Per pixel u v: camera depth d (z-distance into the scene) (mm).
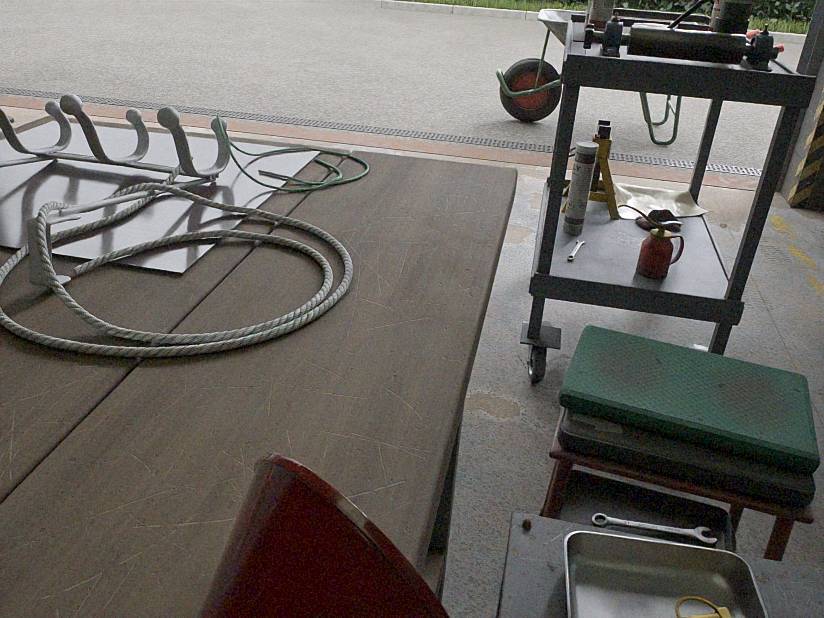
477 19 8381
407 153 3545
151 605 291
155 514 334
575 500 1287
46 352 447
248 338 463
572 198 1915
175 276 547
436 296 540
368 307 520
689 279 1745
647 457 938
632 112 4599
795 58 7059
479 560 1326
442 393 431
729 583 654
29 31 6140
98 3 7966
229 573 228
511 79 4115
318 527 218
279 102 4342
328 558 215
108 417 395
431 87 4941
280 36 6546
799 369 1968
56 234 582
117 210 648
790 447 906
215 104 4222
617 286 1649
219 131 713
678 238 1973
